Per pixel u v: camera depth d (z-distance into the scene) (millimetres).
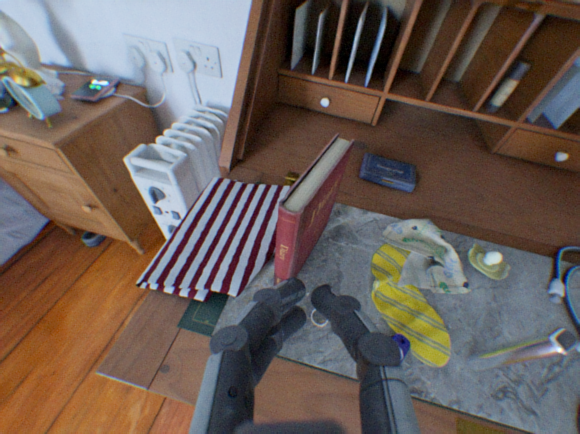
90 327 910
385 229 376
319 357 256
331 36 613
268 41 444
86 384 805
